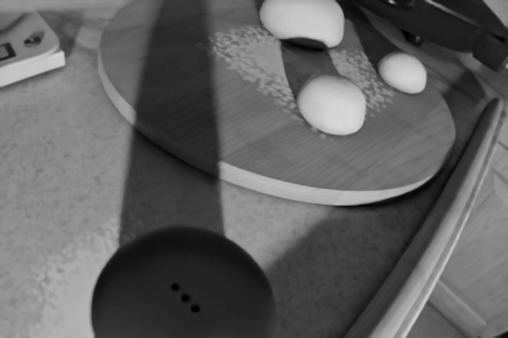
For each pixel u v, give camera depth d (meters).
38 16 0.291
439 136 0.309
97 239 0.176
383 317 0.158
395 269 0.190
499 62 0.499
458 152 0.329
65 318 0.141
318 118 0.252
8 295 0.140
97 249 0.172
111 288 0.058
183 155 0.223
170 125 0.229
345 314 0.178
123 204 0.196
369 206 0.241
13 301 0.139
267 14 0.359
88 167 0.208
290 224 0.214
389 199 0.242
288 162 0.230
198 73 0.283
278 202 0.225
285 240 0.205
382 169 0.250
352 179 0.234
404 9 0.456
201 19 0.366
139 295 0.058
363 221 0.230
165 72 0.274
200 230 0.072
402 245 0.222
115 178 0.207
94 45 0.312
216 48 0.322
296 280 0.188
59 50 0.262
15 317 0.134
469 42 0.496
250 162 0.222
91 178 0.203
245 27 0.375
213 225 0.201
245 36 0.357
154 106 0.240
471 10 0.453
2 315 0.132
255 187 0.221
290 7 0.339
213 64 0.299
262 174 0.217
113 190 0.201
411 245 0.205
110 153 0.220
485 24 0.451
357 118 0.253
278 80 0.302
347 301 0.184
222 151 0.223
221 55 0.312
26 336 0.130
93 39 0.320
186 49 0.309
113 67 0.264
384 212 0.241
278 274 0.188
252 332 0.058
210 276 0.064
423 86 0.349
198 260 0.066
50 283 0.151
